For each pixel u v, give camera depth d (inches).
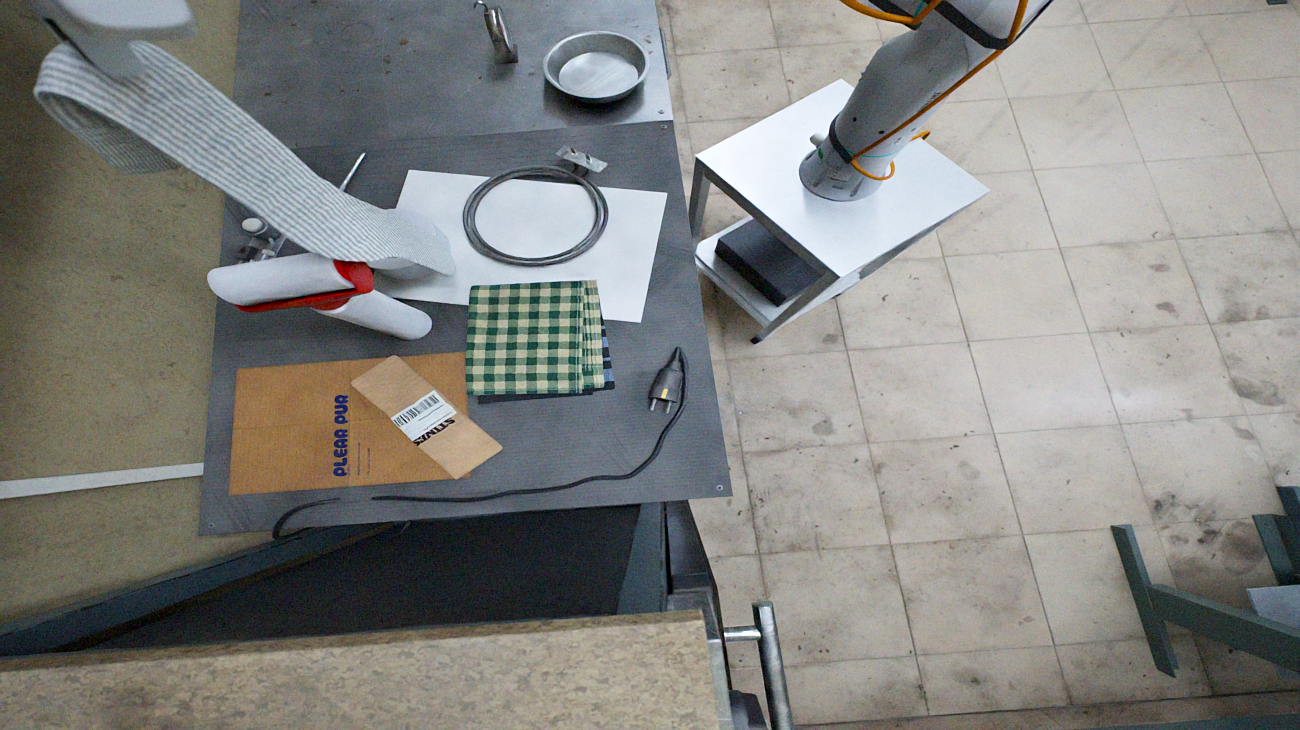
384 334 22.80
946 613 50.83
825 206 32.03
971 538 52.58
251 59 26.51
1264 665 49.20
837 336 57.73
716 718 9.89
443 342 22.68
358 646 10.32
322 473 21.24
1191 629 45.53
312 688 10.14
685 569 18.03
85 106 8.81
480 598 17.83
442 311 23.00
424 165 24.82
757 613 17.24
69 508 16.97
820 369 56.90
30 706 10.17
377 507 21.05
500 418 21.83
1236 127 62.97
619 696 10.00
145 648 11.94
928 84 21.55
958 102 64.76
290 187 12.52
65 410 17.22
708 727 9.84
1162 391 55.55
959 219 60.82
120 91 8.83
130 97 8.98
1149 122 63.39
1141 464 53.81
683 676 10.06
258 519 21.05
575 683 10.07
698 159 33.17
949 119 64.06
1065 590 51.10
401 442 21.48
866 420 55.46
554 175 24.52
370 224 15.45
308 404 21.94
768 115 64.71
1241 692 48.70
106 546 17.92
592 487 21.08
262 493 21.27
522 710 9.98
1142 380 55.88
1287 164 61.64
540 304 22.47
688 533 23.64
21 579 15.49
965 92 64.93
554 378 21.90
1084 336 57.16
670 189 24.22
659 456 21.30
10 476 15.56
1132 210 60.64
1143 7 67.44
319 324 23.00
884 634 50.50
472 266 23.33
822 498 53.65
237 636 15.90
